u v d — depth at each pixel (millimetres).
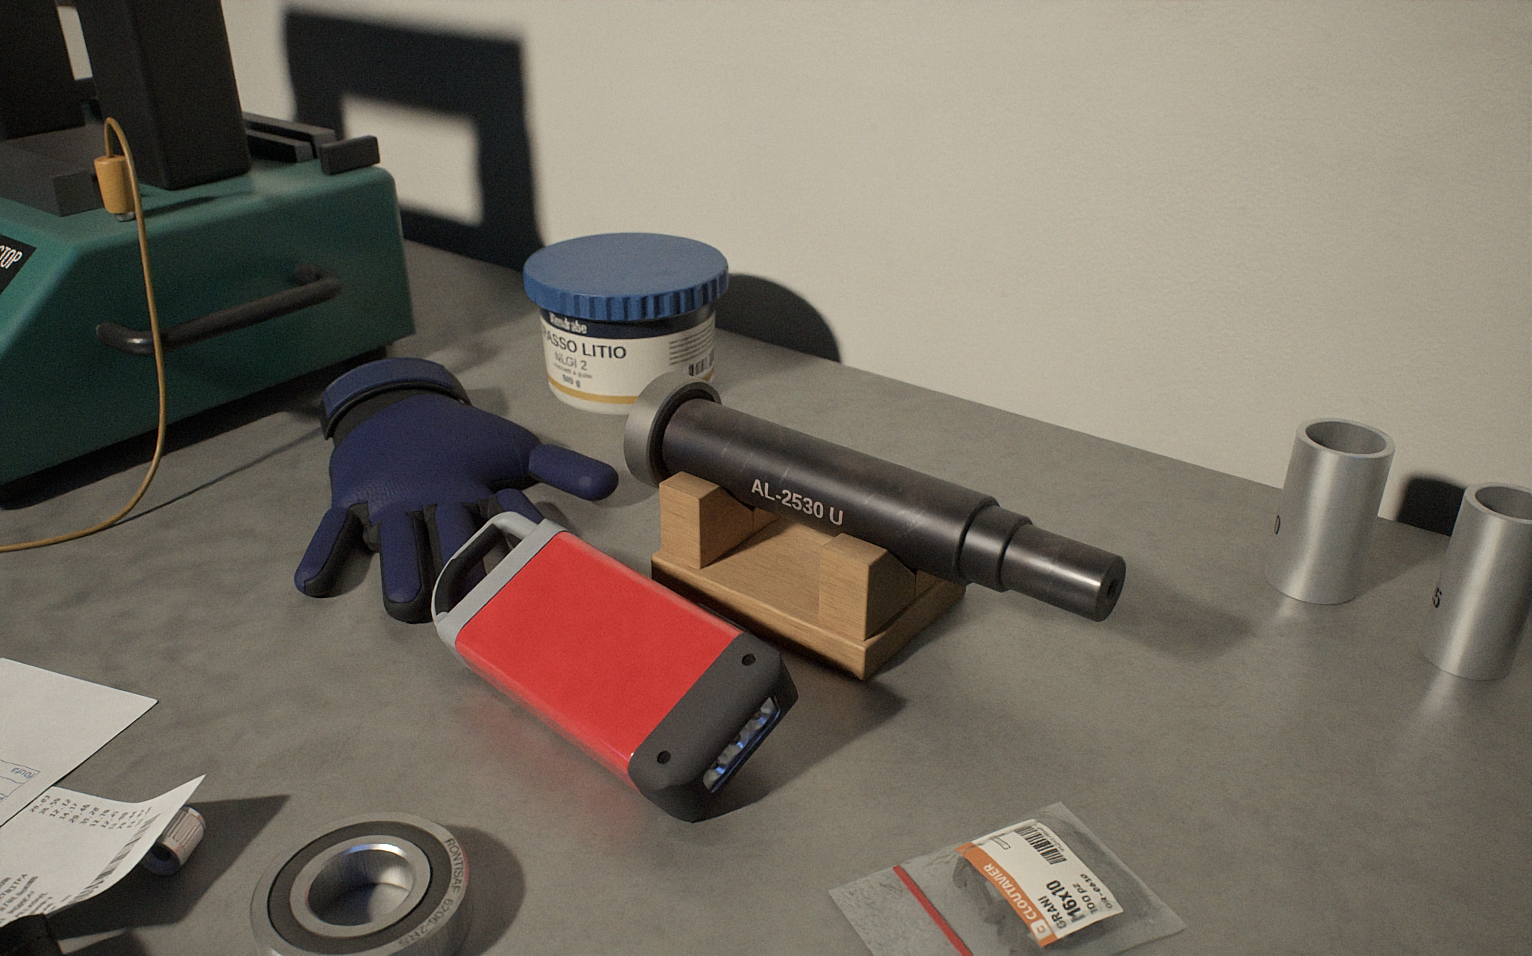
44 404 590
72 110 781
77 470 633
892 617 493
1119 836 409
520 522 510
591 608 456
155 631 509
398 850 381
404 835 387
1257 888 390
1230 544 575
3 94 747
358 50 962
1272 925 377
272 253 663
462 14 879
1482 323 559
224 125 673
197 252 630
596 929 374
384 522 559
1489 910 382
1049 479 630
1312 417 621
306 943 350
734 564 527
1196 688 479
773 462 505
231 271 648
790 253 781
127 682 479
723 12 745
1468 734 456
